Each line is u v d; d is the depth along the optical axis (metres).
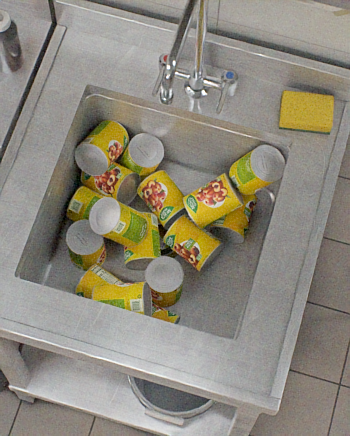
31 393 2.368
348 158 2.850
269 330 1.721
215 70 1.923
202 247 1.968
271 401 1.667
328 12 1.726
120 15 1.867
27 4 1.918
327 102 1.860
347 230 2.762
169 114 1.924
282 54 1.840
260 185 1.917
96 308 1.731
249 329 1.721
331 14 1.729
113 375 2.388
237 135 1.920
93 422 2.542
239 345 1.710
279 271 1.764
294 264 1.770
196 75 1.849
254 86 1.911
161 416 2.182
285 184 1.831
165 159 2.117
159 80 1.820
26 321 1.720
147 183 2.023
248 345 1.710
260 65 1.872
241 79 1.917
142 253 1.959
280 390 1.674
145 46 1.931
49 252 2.002
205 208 1.947
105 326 1.719
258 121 1.881
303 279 1.753
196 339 1.712
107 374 2.389
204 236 1.980
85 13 1.886
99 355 1.692
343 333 2.646
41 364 2.395
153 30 1.870
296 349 2.626
